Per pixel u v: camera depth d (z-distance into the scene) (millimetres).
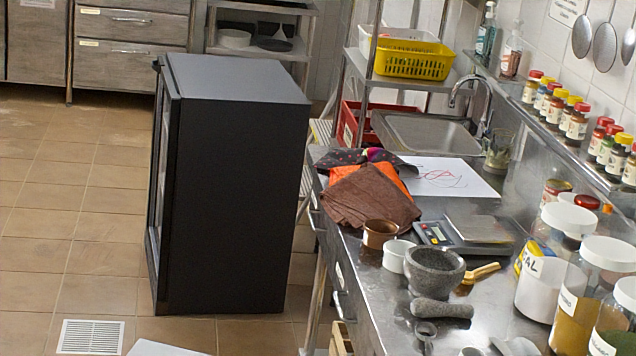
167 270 3247
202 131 3045
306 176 4156
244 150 3111
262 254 3295
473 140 3023
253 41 5663
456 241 2042
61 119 5158
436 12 3833
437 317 1749
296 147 3156
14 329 3085
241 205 3194
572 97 2331
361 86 5295
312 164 2491
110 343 3092
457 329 1715
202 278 3273
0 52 5172
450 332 1701
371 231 1986
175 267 3227
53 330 3111
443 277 1759
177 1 5201
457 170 2572
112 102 5575
